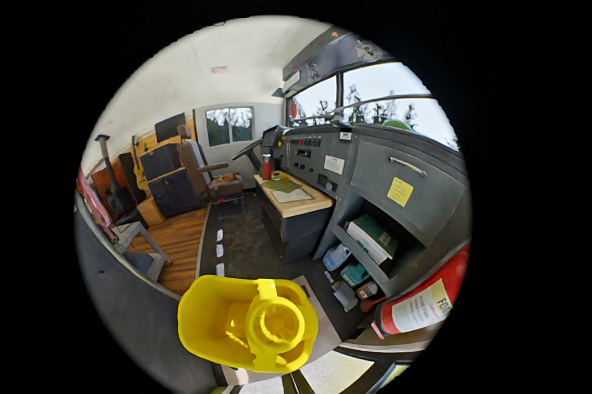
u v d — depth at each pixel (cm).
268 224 109.7
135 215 84.6
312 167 64.0
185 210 146.6
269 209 77.2
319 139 49.6
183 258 82.8
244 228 121.5
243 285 37.0
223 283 37.5
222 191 108.6
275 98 107.9
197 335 20.9
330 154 46.9
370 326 27.6
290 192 66.6
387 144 19.2
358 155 31.8
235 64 37.0
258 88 84.4
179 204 132.3
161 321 16.7
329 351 29.0
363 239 41.4
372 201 32.5
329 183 50.4
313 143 54.4
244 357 16.7
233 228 121.3
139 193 94.4
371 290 44.8
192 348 12.7
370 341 17.3
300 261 87.6
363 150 28.8
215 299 43.2
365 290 49.6
